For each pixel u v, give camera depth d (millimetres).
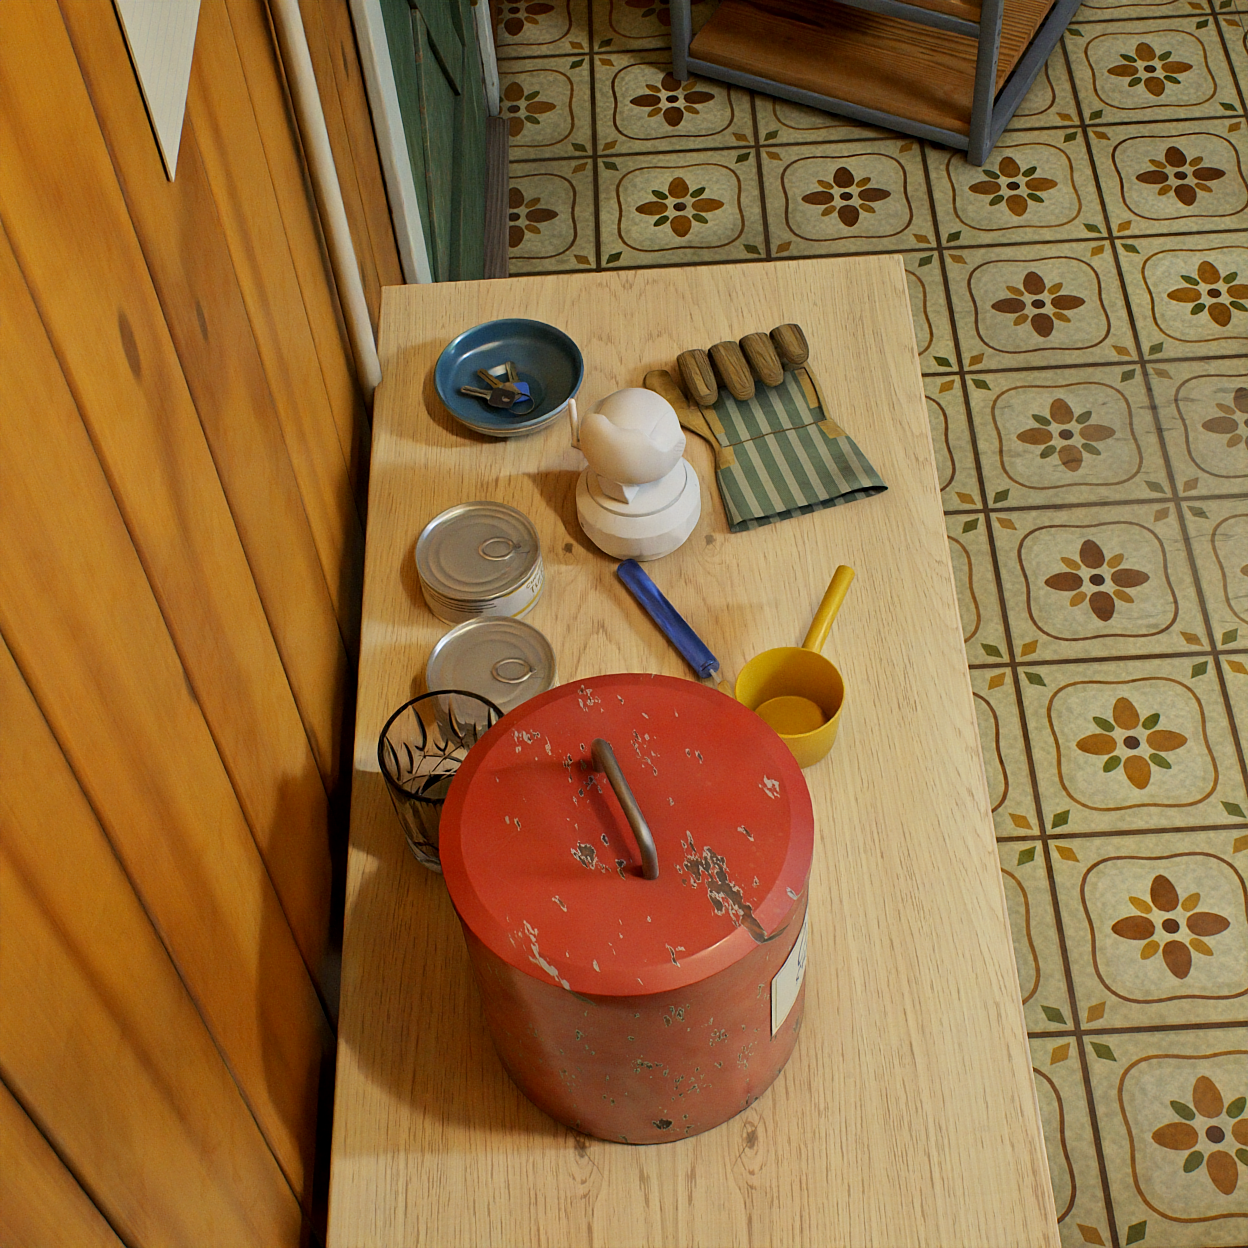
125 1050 838
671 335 1554
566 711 1106
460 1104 1193
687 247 2782
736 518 1429
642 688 1113
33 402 768
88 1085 785
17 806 723
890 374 1519
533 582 1390
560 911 1033
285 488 1252
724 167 2874
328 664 1365
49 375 790
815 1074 1194
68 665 792
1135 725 2290
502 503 1414
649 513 1386
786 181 2851
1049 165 2844
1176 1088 2035
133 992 855
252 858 1098
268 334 1227
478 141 2793
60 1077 752
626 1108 1130
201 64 1089
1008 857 2199
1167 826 2212
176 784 946
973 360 2632
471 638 1351
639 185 2861
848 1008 1217
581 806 1068
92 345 852
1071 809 2230
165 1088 895
